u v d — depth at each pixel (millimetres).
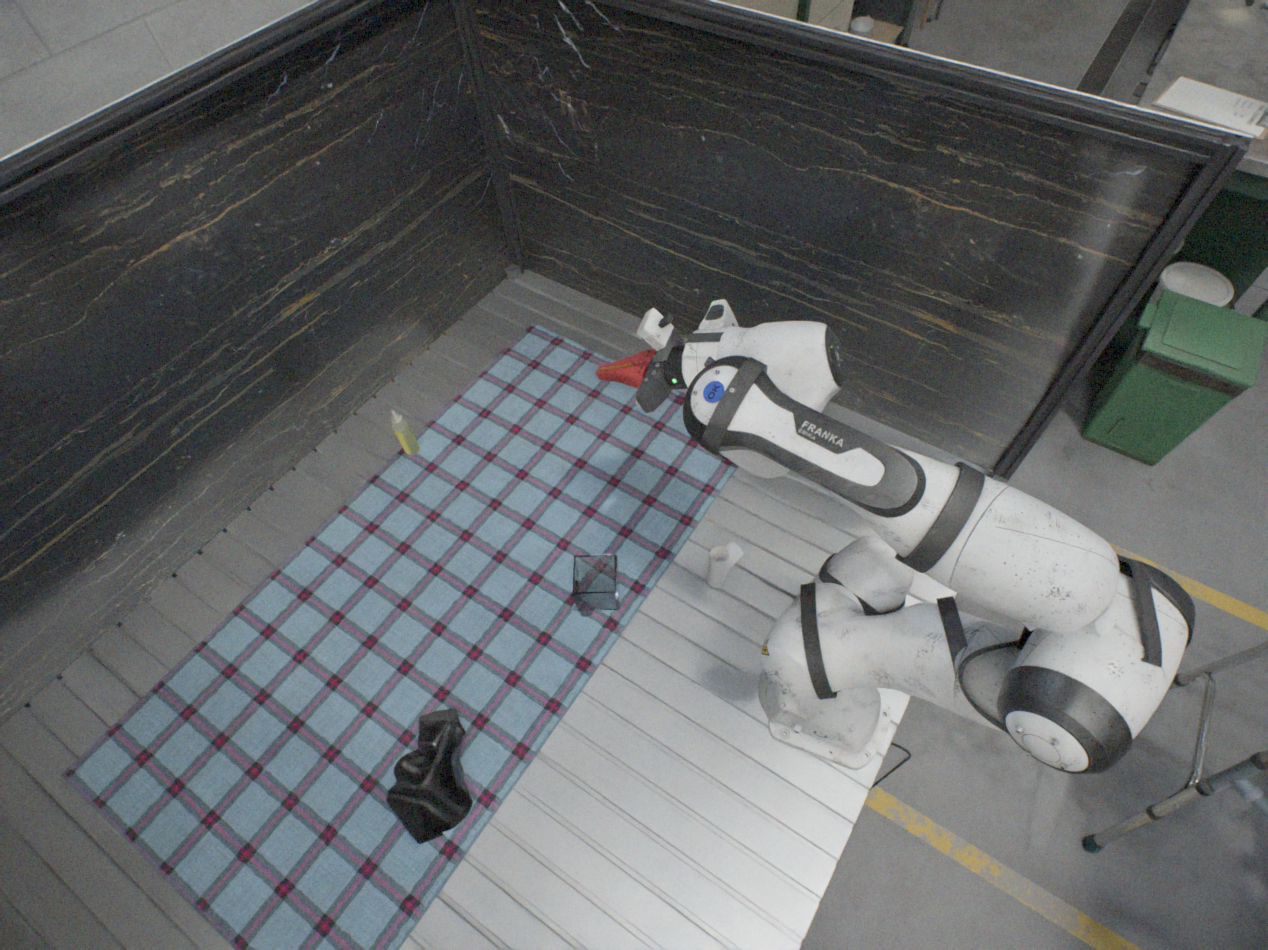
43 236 938
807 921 1012
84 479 1128
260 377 1323
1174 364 2158
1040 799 1895
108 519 1193
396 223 1433
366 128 1277
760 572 1326
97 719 1198
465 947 1003
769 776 1123
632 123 1318
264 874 1060
